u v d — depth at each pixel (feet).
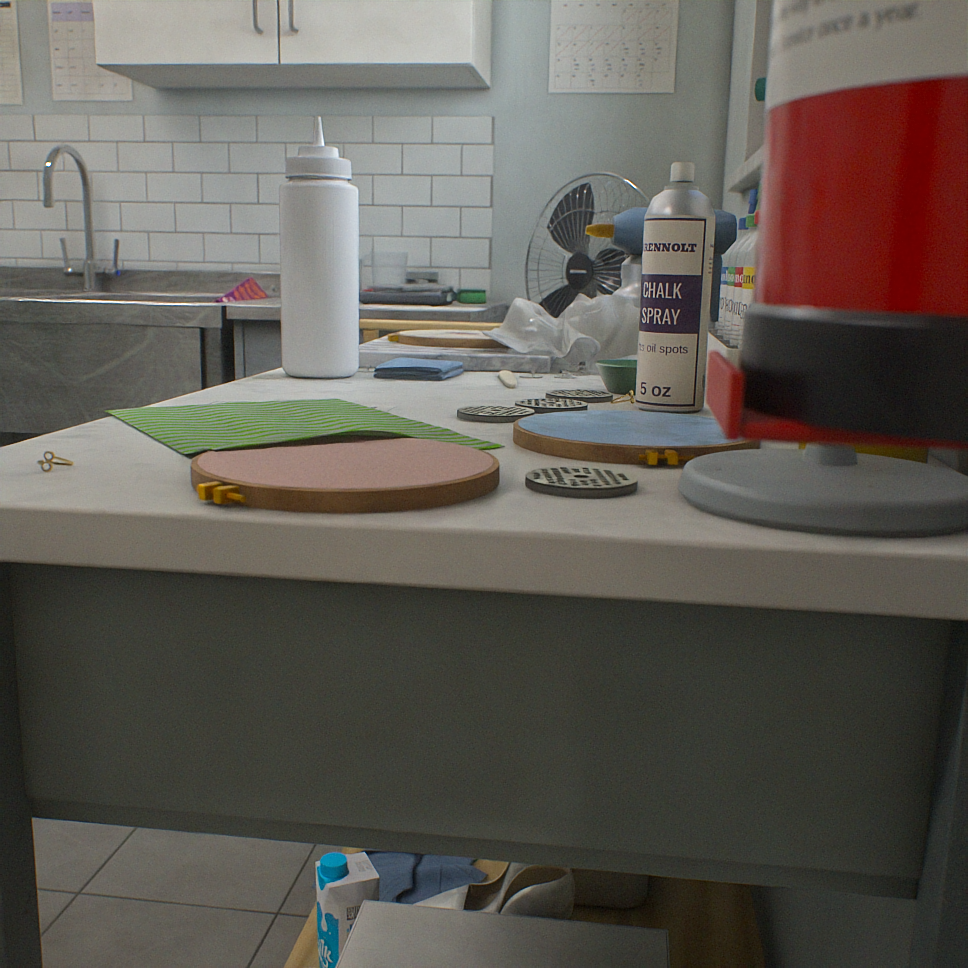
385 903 3.795
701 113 8.356
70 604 1.882
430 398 3.165
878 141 0.932
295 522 1.650
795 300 1.031
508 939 3.607
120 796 1.947
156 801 1.939
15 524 1.713
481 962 3.485
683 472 1.868
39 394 7.416
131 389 7.317
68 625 1.891
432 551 1.627
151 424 2.532
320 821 1.901
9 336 7.360
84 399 7.378
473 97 8.564
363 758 1.865
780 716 1.747
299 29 7.632
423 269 8.887
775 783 1.772
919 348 0.923
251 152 8.885
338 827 1.929
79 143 9.067
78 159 8.762
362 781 1.874
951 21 0.877
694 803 1.798
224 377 7.319
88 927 5.326
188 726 1.899
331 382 3.528
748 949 4.210
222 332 7.243
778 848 1.794
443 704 1.824
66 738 1.938
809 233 1.007
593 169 8.551
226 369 7.348
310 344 3.570
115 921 5.379
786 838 1.789
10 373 7.414
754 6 6.724
